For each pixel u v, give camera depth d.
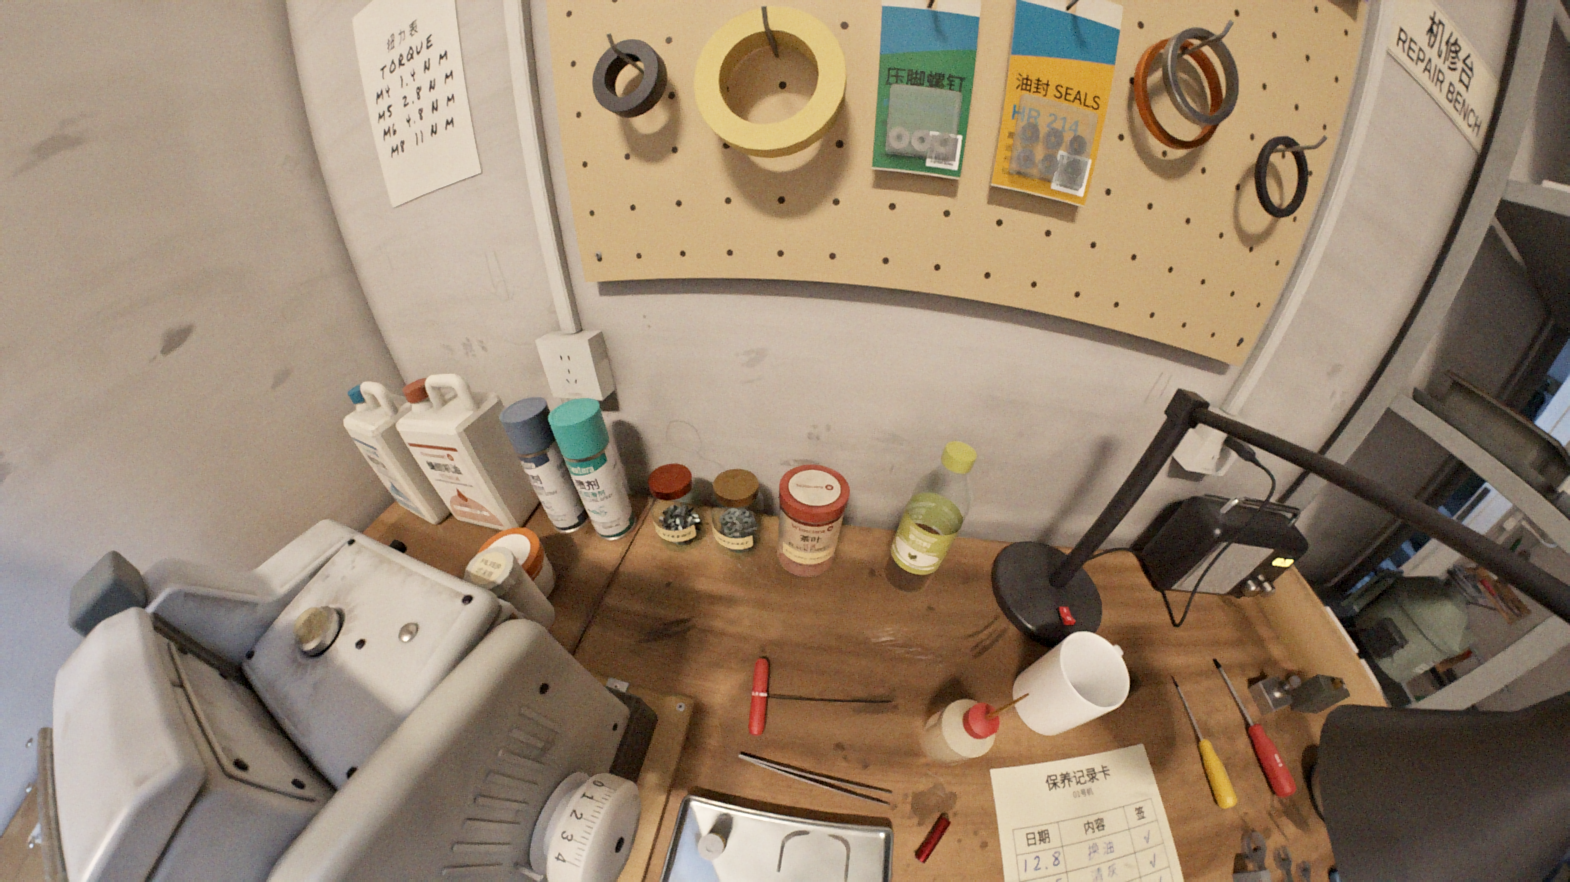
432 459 0.419
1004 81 0.185
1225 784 0.167
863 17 0.179
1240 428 0.166
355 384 0.464
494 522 0.490
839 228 0.294
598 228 0.327
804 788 0.269
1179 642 0.322
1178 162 0.171
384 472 0.451
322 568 0.141
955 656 0.364
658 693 0.331
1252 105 0.110
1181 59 0.119
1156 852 0.158
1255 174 0.132
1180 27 0.103
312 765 0.074
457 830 0.085
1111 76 0.146
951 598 0.425
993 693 0.324
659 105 0.246
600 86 0.212
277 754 0.059
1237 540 0.285
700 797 0.253
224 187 0.179
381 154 0.292
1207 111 0.134
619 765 0.228
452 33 0.204
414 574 0.147
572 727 0.171
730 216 0.303
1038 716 0.275
